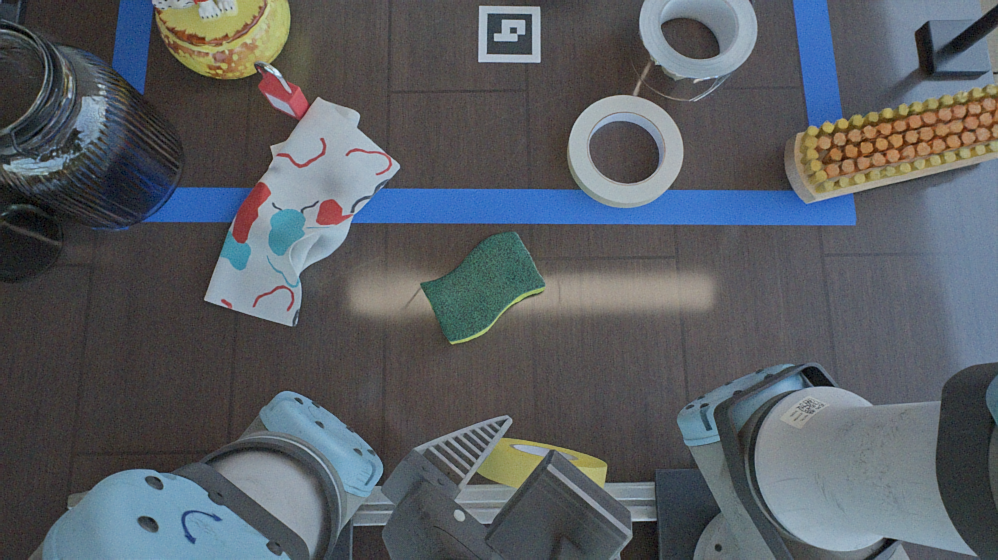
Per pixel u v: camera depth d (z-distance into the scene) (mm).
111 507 168
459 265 621
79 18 698
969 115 617
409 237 652
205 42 605
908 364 630
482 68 689
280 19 638
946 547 271
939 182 666
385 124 676
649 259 649
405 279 644
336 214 644
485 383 625
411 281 644
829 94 684
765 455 361
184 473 217
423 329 634
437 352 630
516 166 668
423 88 684
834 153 606
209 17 603
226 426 616
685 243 652
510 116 678
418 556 291
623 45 695
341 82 685
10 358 627
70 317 635
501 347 631
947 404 251
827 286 645
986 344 634
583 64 690
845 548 355
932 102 612
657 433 616
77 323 634
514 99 682
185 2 596
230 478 312
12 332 632
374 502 574
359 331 634
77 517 169
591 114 661
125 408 618
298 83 685
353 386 623
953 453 241
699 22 700
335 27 697
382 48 693
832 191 629
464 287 617
